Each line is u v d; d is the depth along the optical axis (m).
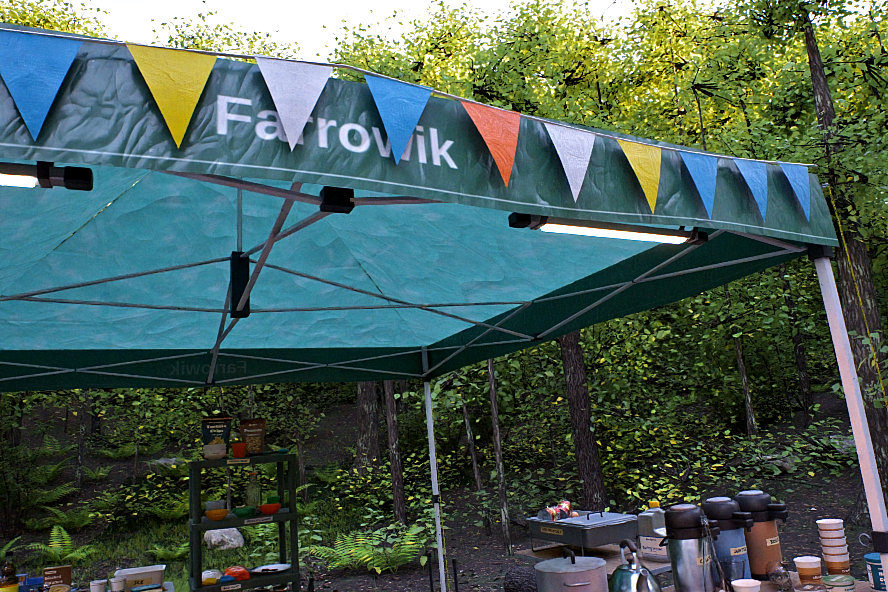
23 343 3.308
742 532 2.239
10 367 3.304
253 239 3.211
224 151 1.009
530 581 4.710
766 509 2.323
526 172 1.303
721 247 2.163
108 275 3.094
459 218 2.714
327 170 1.084
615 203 1.397
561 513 3.362
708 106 21.992
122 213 2.886
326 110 1.120
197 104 1.010
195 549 3.013
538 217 1.405
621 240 2.476
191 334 3.626
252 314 3.629
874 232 6.570
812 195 1.780
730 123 23.096
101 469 11.234
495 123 1.259
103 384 3.498
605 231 1.494
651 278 2.368
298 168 1.061
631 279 2.573
